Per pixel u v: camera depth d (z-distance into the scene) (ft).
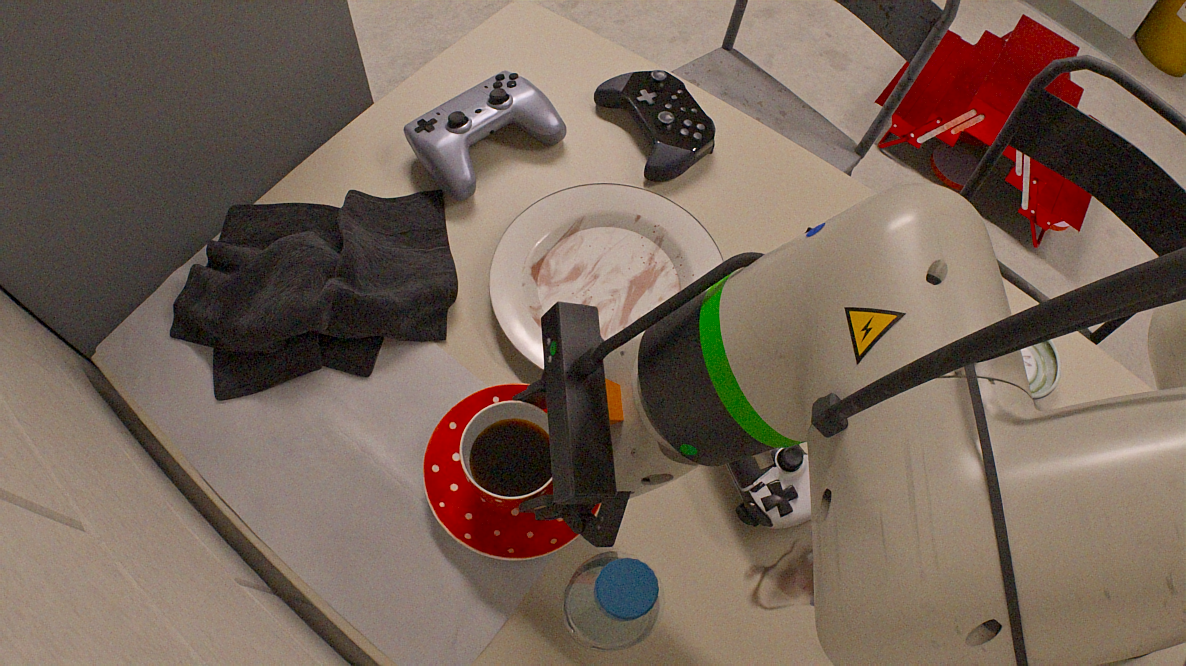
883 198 1.019
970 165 5.734
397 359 2.121
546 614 1.805
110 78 1.850
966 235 0.952
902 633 0.735
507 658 1.746
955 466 0.764
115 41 1.789
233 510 1.888
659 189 2.470
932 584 0.717
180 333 2.110
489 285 2.185
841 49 6.453
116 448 1.704
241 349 2.052
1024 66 5.039
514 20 2.876
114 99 1.907
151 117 2.074
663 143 2.429
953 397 0.810
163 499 1.710
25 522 0.814
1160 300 0.658
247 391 2.043
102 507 1.190
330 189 2.426
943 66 5.840
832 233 1.043
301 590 1.798
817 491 0.915
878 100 5.551
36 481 0.980
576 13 6.496
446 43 6.241
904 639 0.735
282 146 2.702
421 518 1.904
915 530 0.750
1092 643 0.630
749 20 6.572
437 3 6.524
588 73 2.732
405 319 2.080
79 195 1.988
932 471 0.773
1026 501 0.686
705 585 1.853
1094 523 0.629
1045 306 0.448
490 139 2.551
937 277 0.899
